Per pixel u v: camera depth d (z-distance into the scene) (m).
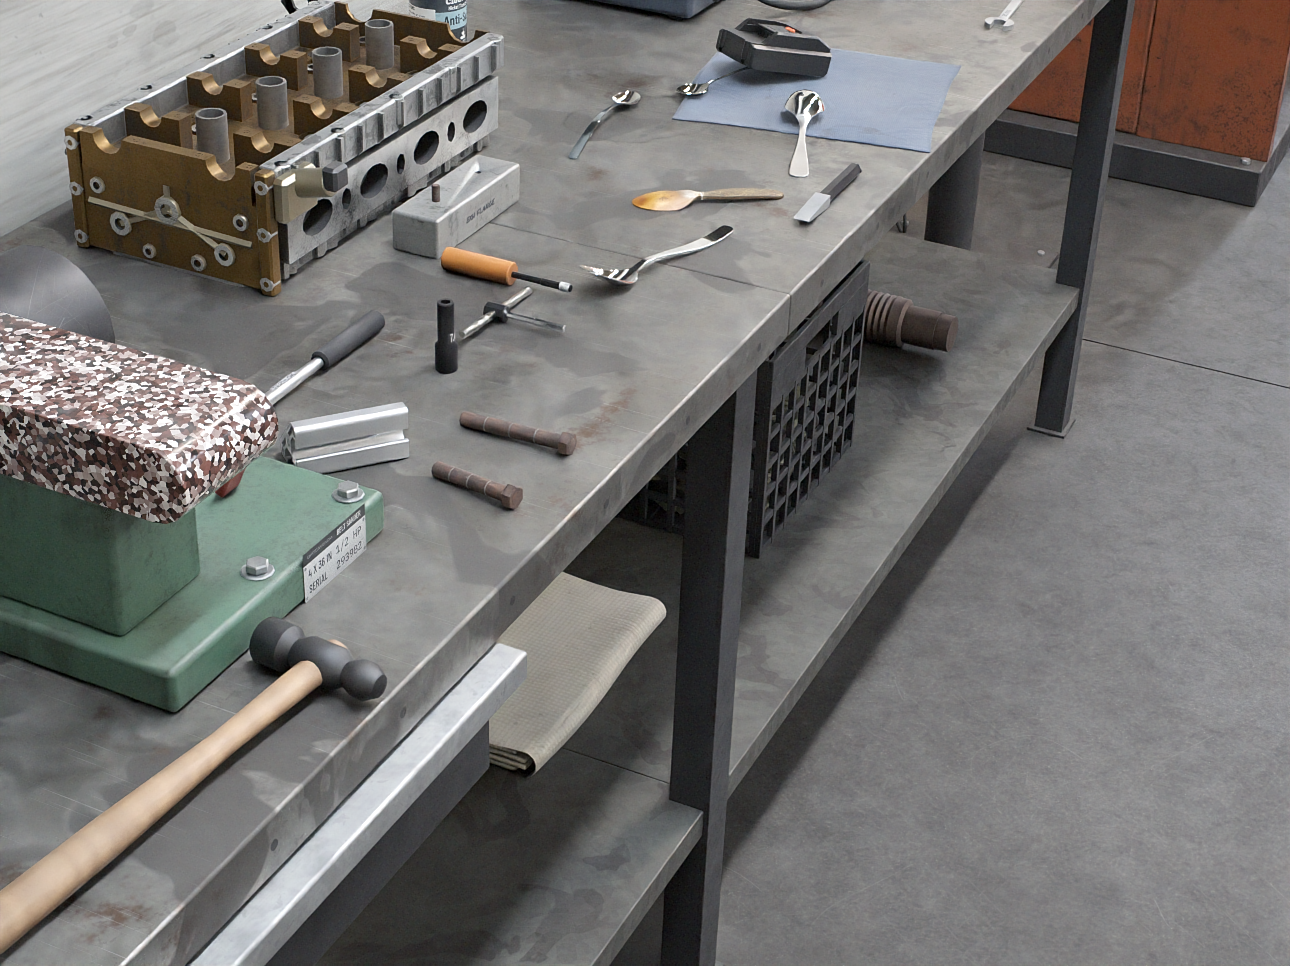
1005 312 3.300
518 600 1.547
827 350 2.713
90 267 1.932
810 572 2.650
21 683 1.393
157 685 1.361
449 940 2.067
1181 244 4.203
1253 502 3.359
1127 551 3.221
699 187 2.139
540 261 1.976
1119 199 4.386
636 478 1.700
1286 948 2.485
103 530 1.337
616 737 2.351
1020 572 3.161
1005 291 3.365
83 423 1.300
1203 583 3.153
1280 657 2.995
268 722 1.342
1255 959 2.468
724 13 2.606
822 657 2.527
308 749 1.345
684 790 2.246
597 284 1.938
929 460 2.899
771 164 2.197
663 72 2.420
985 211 4.307
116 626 1.375
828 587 2.622
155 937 1.199
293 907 1.297
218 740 1.313
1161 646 3.009
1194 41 4.331
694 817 2.239
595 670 2.397
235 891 1.270
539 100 2.330
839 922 2.499
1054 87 4.509
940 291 3.356
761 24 2.404
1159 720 2.859
